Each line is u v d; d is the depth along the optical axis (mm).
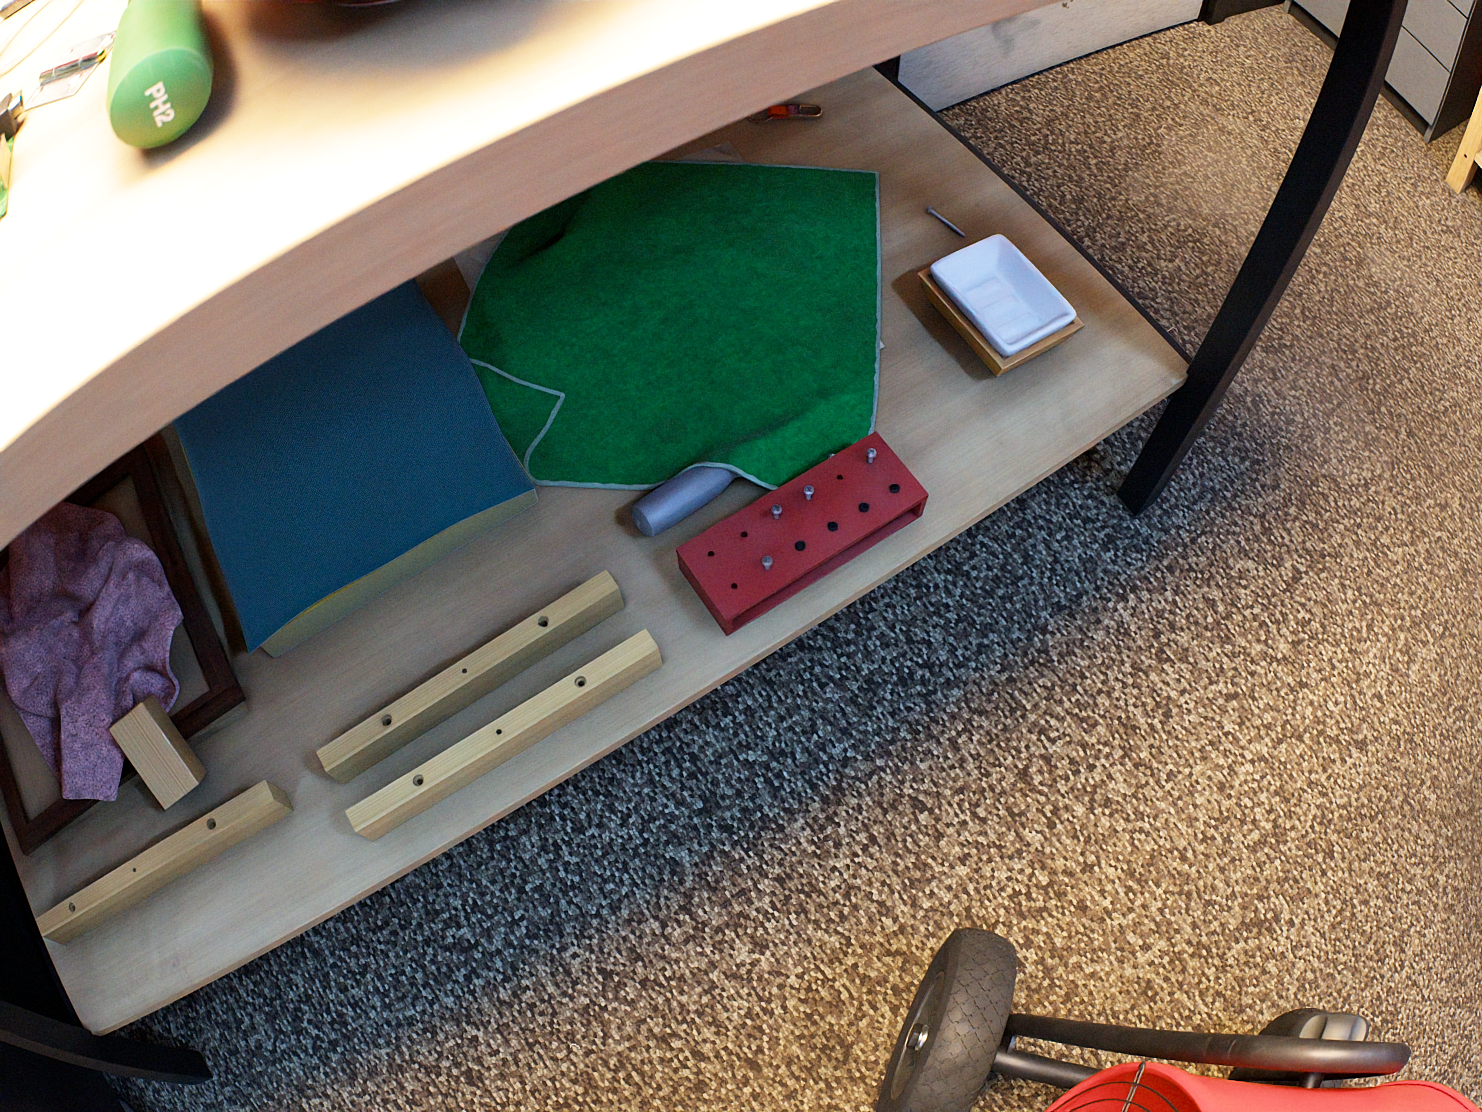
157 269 202
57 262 207
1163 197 1344
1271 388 1203
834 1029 908
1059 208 1331
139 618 805
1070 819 988
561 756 785
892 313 957
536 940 949
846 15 240
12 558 819
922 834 987
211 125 223
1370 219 1345
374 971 933
